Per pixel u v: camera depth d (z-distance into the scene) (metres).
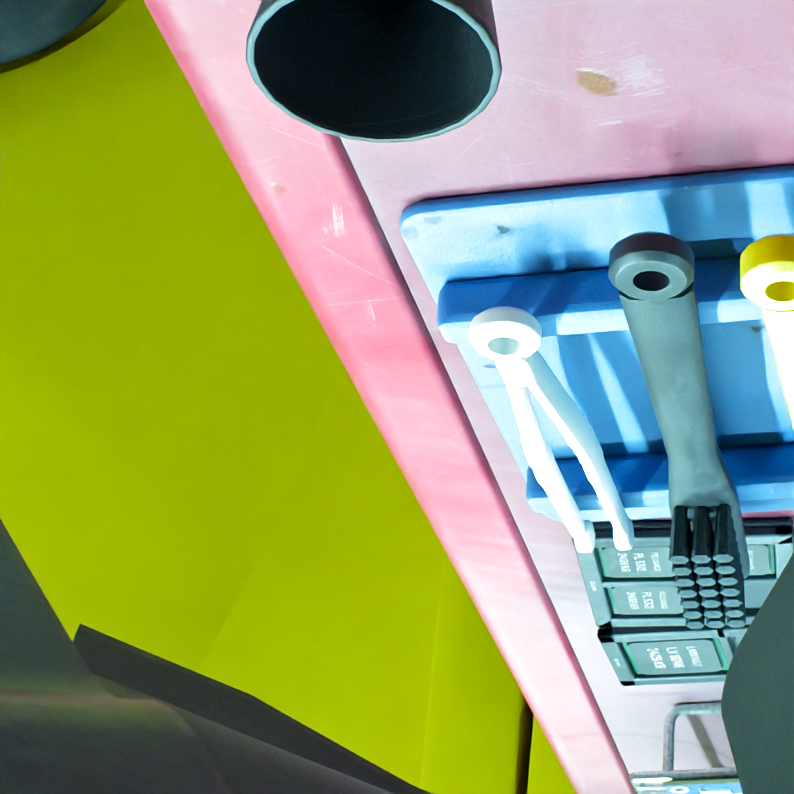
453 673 0.957
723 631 0.577
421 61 0.325
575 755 0.705
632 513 0.516
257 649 1.018
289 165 0.400
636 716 0.663
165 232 1.213
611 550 0.535
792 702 0.135
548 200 0.396
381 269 0.431
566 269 0.417
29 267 1.236
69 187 1.261
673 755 0.640
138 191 1.239
